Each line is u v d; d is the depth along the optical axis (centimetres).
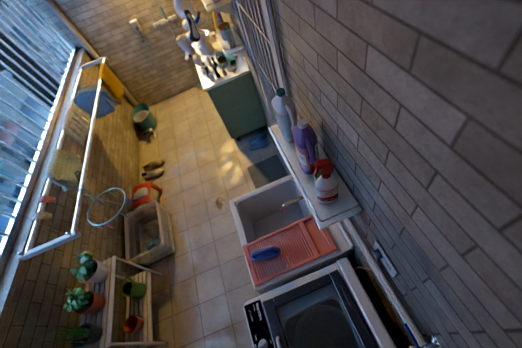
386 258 83.3
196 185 287.4
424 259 59.5
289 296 115.2
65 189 165.5
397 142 50.0
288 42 91.3
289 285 120.3
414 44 35.5
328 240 130.2
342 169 92.6
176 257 241.9
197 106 374.2
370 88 51.3
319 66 72.6
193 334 199.8
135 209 267.7
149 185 273.4
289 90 121.7
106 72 240.2
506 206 32.3
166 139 347.5
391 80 43.7
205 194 276.9
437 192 44.3
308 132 86.7
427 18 31.9
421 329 81.8
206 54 275.5
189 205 273.6
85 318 162.6
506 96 26.8
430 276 60.2
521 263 34.0
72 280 170.7
